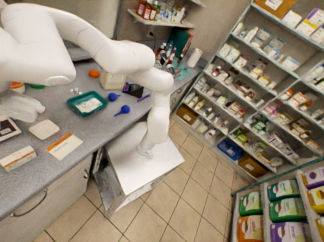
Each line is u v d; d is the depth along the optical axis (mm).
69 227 1079
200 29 1877
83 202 1209
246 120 1796
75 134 656
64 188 742
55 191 673
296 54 1522
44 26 243
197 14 1820
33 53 223
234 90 1773
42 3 1867
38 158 538
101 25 1136
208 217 1575
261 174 2067
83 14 2224
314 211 1042
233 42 1677
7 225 527
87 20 2238
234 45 1687
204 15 1788
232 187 1995
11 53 201
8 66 202
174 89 1305
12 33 226
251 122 1836
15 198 446
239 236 1408
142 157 904
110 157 819
